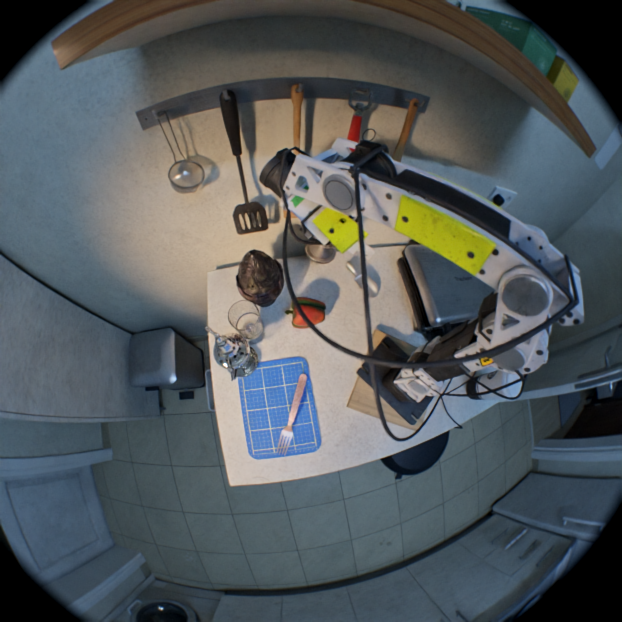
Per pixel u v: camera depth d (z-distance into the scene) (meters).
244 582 0.699
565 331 0.792
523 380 0.152
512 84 0.098
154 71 0.146
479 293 0.490
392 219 0.176
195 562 0.739
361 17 0.087
